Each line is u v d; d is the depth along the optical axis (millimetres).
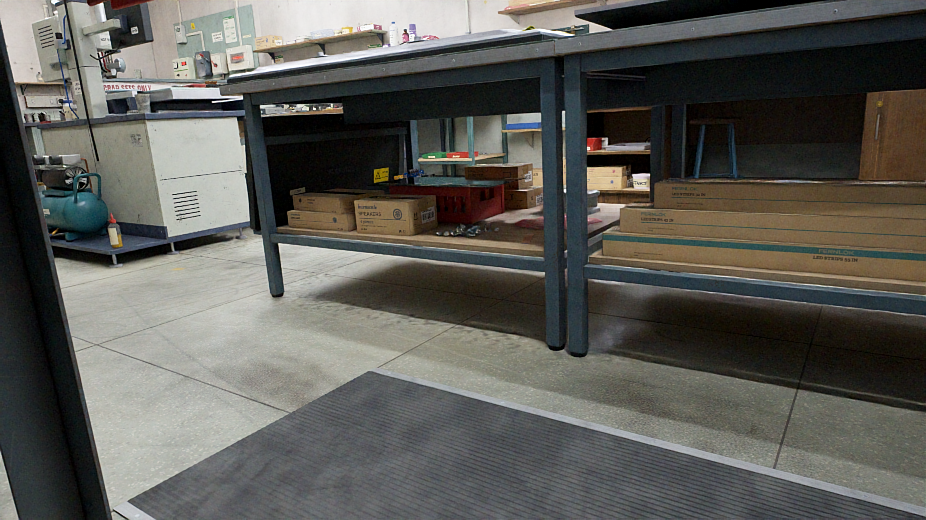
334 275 2502
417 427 1220
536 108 1921
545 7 4532
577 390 1343
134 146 3057
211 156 3250
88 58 3186
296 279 2477
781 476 989
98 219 3210
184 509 998
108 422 1324
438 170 5642
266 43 6330
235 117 3349
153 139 2982
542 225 1857
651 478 1006
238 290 2360
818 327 1626
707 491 964
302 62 1909
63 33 3214
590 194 2067
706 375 1379
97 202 3204
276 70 1936
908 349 1453
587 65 1342
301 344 1730
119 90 5095
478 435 1175
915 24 1005
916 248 1125
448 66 1537
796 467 1015
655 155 2152
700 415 1203
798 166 3939
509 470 1054
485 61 1472
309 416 1292
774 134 3736
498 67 1486
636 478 1009
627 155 4197
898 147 2855
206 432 1254
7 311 327
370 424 1244
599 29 4481
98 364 1670
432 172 5688
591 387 1353
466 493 996
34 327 338
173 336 1865
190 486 1062
